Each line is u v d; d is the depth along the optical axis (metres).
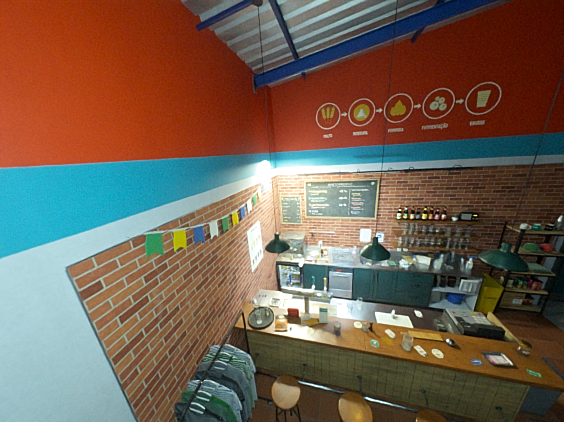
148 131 1.322
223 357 1.845
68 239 0.933
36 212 0.832
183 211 1.641
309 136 3.901
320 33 2.413
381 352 2.053
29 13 0.806
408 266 3.770
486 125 3.174
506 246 1.673
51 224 0.876
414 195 3.757
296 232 4.464
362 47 2.586
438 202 3.692
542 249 3.329
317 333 2.313
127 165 1.192
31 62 0.812
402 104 3.364
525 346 1.907
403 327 2.316
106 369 1.101
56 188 0.890
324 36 2.498
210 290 2.024
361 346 2.128
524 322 3.468
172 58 1.507
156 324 1.408
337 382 2.683
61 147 0.904
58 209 0.897
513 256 1.645
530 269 3.442
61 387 0.919
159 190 1.413
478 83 3.043
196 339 1.827
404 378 2.374
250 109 2.904
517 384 2.030
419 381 2.328
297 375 2.843
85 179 0.992
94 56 1.022
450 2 2.253
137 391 1.279
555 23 2.669
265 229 3.634
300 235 4.291
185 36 1.633
